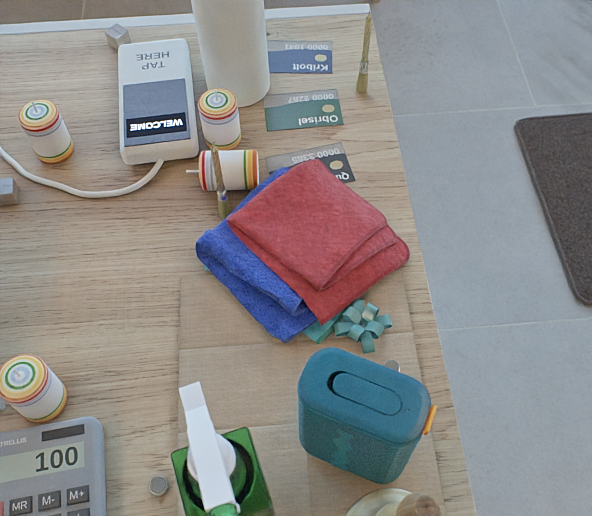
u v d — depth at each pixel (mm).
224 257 610
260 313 592
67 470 523
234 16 642
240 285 606
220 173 611
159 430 557
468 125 1743
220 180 619
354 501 523
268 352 589
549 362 1399
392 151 715
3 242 654
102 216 670
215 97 675
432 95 1799
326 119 738
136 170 701
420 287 628
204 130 694
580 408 1347
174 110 704
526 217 1591
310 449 524
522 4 1994
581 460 1293
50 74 775
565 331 1436
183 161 707
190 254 647
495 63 1863
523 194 1626
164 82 725
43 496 511
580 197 1607
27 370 522
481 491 1263
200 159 658
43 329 605
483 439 1314
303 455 542
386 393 445
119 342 599
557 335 1431
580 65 1859
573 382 1376
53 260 643
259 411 561
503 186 1639
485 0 2004
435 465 538
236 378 576
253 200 637
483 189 1634
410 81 1827
